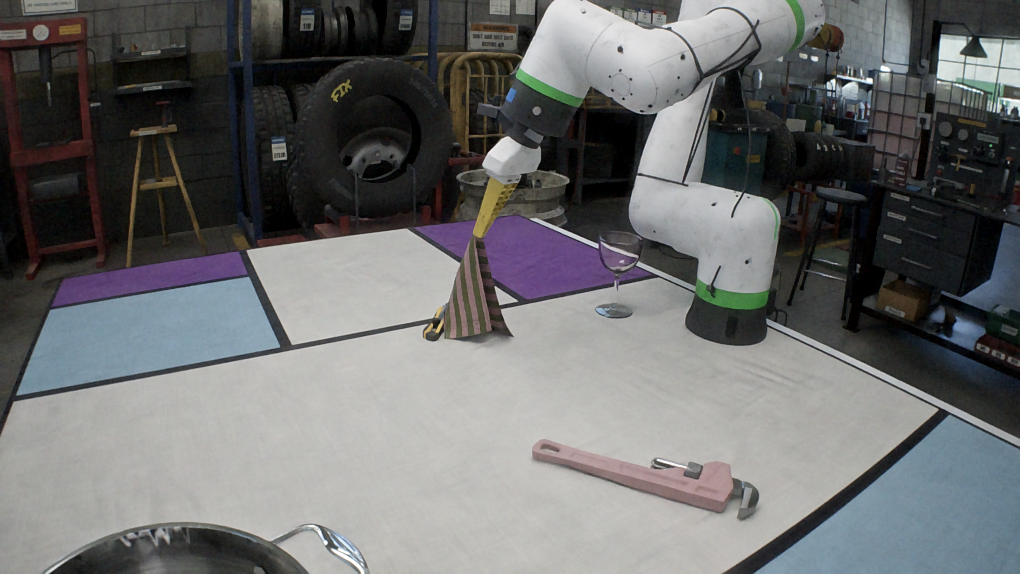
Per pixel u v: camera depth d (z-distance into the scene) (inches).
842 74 332.49
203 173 173.46
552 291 49.10
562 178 130.54
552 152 205.48
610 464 26.75
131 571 16.95
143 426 28.40
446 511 24.54
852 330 118.28
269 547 17.27
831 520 23.42
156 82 150.24
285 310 43.76
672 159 42.78
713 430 30.57
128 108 154.58
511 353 38.59
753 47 32.42
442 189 141.87
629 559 22.02
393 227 110.51
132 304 43.50
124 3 143.36
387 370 35.93
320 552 21.72
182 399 31.29
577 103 33.01
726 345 40.30
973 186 99.58
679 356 38.67
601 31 29.23
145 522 21.83
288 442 28.46
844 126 315.73
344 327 41.40
